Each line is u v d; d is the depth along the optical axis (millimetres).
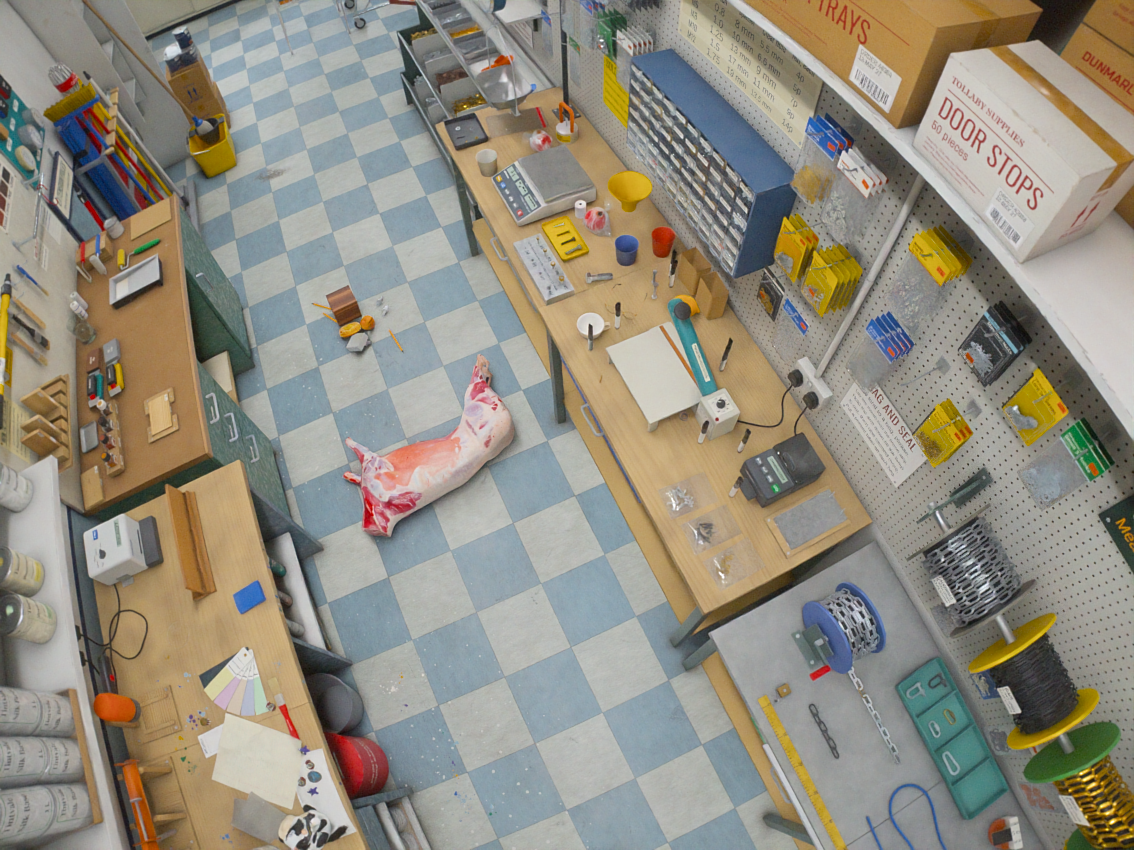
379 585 2801
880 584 1914
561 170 2493
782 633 1862
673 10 1763
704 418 2028
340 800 1622
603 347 2241
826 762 1690
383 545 2881
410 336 3361
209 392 2354
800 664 1820
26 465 1725
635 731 2522
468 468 2895
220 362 3068
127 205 3222
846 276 1519
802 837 1875
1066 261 812
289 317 3442
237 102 4400
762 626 1874
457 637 2702
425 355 3308
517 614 2742
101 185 2979
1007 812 1571
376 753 2380
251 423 2785
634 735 2515
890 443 1714
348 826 1589
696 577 1895
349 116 4204
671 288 2346
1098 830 1036
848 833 1593
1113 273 805
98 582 1890
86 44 2847
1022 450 1242
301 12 4995
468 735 2523
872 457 1834
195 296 2720
